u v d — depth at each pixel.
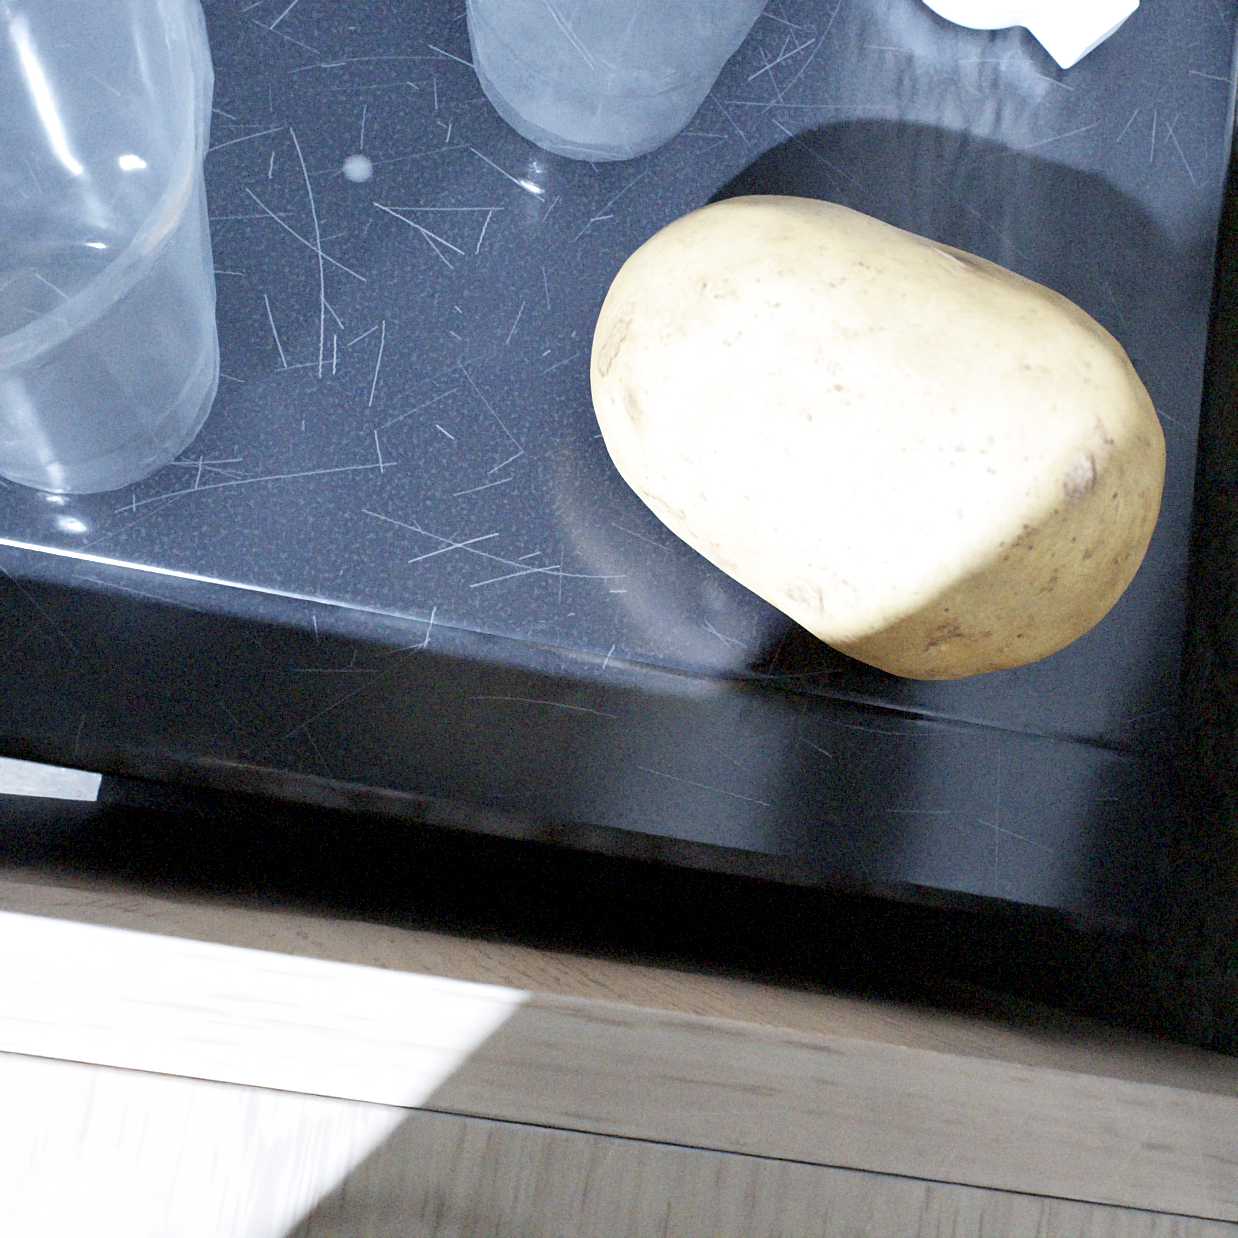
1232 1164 0.190
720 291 0.200
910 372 0.192
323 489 0.245
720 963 0.300
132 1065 0.169
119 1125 0.168
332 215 0.254
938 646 0.209
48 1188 0.165
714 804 0.247
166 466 0.241
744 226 0.205
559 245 0.260
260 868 0.384
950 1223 0.182
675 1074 0.180
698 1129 0.179
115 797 1.026
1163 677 0.266
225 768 0.235
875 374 0.193
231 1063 0.171
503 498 0.250
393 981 0.176
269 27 0.258
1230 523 0.334
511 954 0.230
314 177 0.255
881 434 0.193
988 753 0.257
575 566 0.250
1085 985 0.363
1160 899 0.259
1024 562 0.193
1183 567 0.271
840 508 0.197
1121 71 0.287
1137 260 0.280
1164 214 0.283
